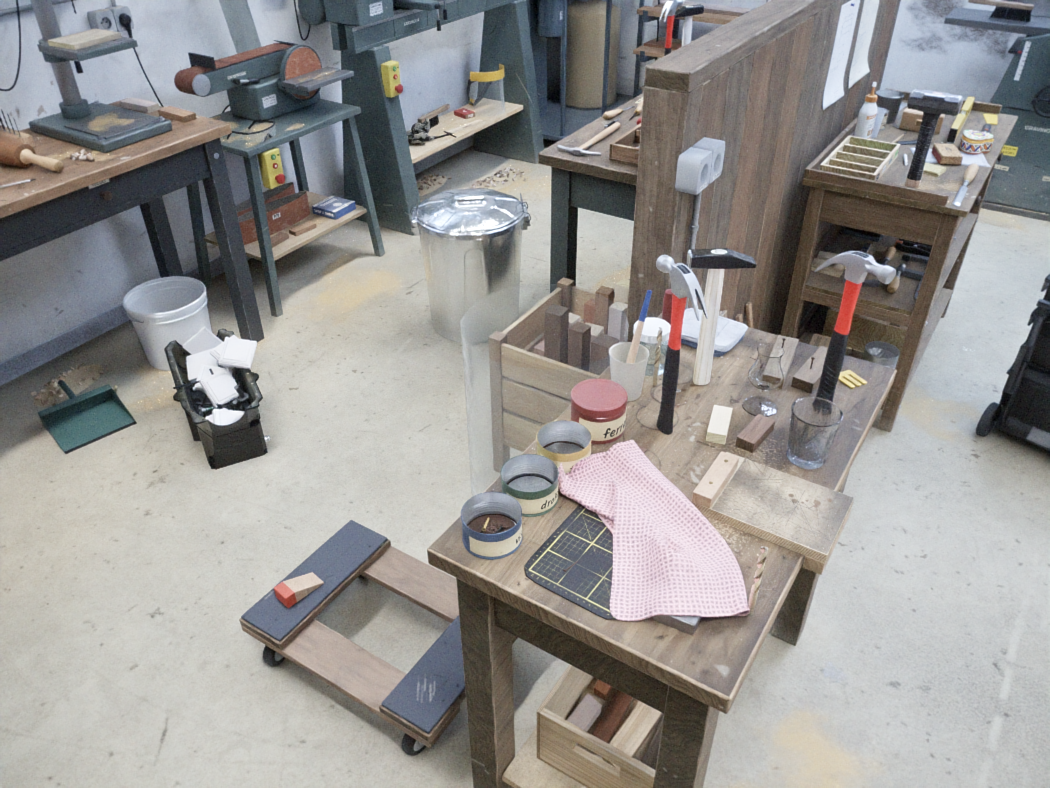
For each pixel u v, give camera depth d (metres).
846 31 2.559
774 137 2.273
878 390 1.637
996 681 2.028
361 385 3.061
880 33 2.968
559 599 1.225
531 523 1.352
